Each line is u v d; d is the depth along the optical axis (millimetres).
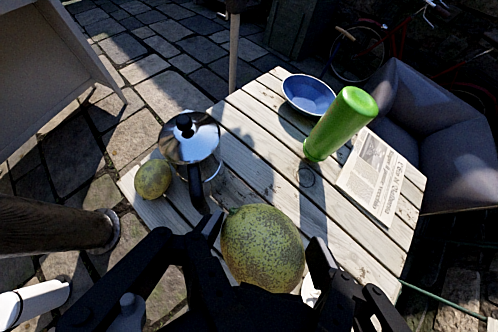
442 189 608
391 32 1079
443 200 597
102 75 1013
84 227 671
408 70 730
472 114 658
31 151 1051
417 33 1198
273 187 371
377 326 266
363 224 354
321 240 115
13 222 387
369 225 354
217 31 1974
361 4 1352
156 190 293
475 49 998
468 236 806
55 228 524
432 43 1164
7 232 373
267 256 101
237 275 108
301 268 110
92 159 1082
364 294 73
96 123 1213
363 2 1330
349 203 372
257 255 102
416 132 828
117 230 897
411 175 429
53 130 1147
